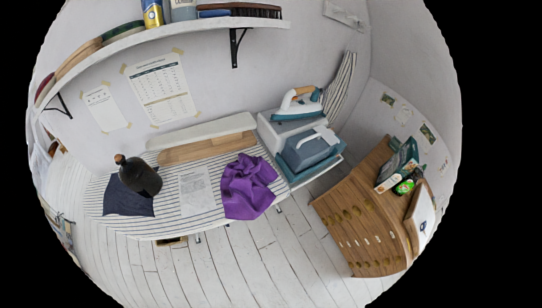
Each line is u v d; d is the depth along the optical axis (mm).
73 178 961
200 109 538
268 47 463
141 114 437
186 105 498
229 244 847
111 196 336
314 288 448
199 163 495
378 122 950
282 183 429
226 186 420
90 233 512
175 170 466
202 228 317
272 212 1060
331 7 381
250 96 594
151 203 355
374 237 369
